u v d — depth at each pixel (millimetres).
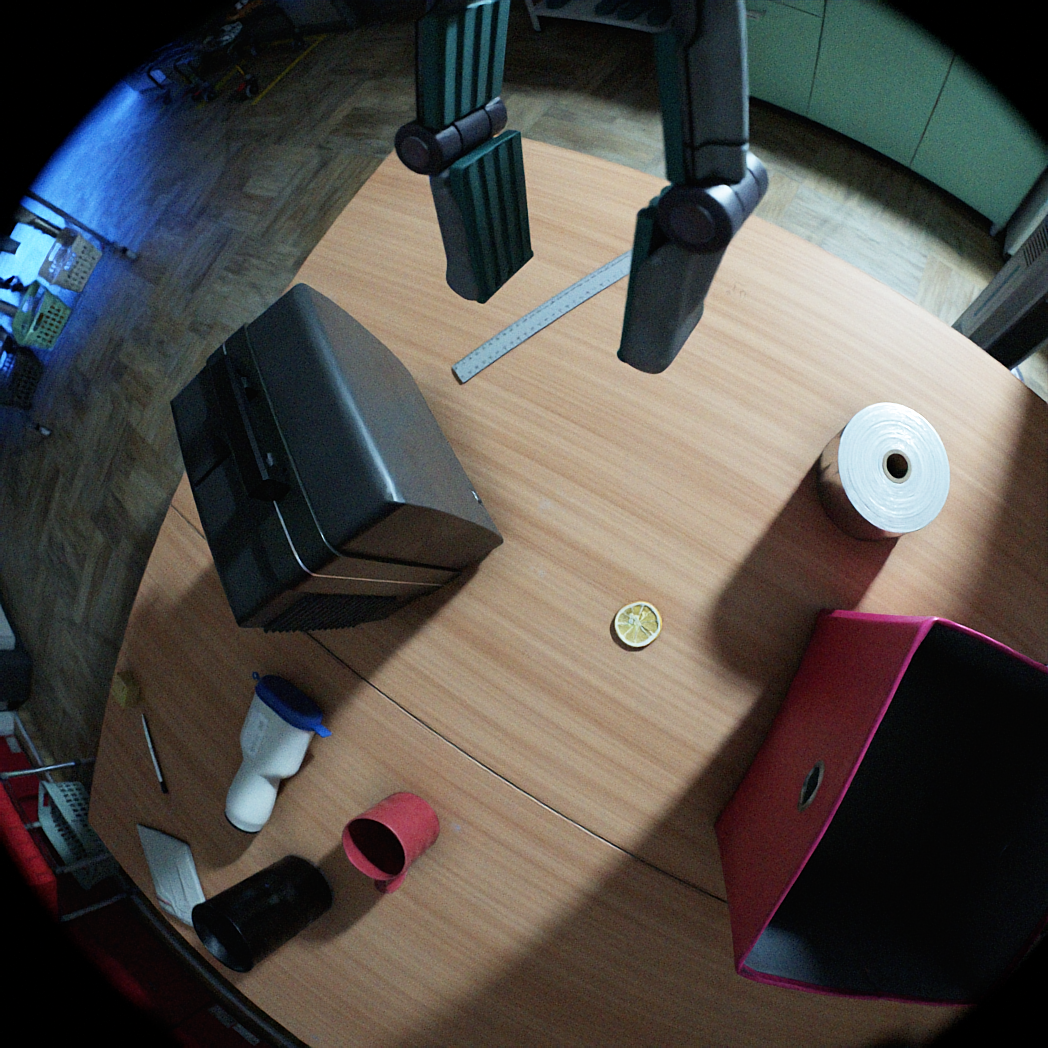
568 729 598
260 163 1849
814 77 1139
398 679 640
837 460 490
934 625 299
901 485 472
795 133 1406
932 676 513
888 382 566
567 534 620
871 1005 470
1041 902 246
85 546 1810
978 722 492
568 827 586
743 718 564
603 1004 547
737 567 582
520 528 630
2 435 2170
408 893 611
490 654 623
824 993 264
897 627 324
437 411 665
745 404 597
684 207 85
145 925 1490
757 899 321
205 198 1904
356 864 531
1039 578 502
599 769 587
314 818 645
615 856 572
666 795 570
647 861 564
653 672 588
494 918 588
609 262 643
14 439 2107
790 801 373
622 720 588
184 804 693
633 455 615
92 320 2002
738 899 356
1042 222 504
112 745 739
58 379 2024
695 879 551
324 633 665
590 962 559
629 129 1514
